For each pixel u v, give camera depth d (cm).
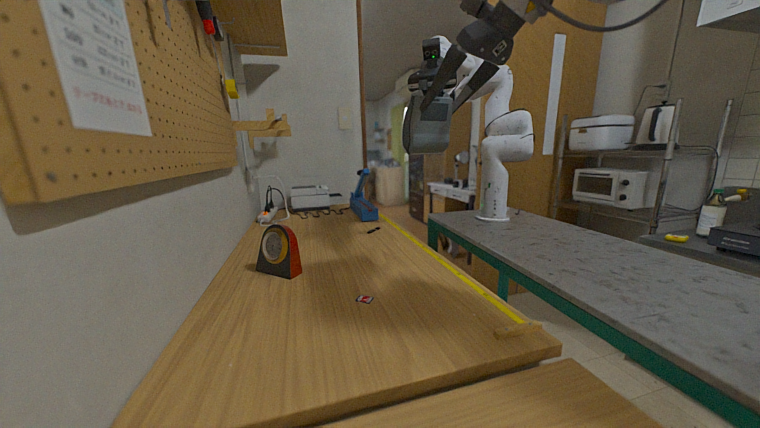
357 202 131.2
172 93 48.9
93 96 29.6
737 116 131.9
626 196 149.4
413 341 42.7
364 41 326.9
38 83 23.4
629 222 180.1
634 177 145.2
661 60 157.1
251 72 138.3
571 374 35.5
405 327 46.1
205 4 60.6
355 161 161.4
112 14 34.1
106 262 33.0
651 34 160.4
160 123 43.6
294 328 46.8
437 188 311.9
